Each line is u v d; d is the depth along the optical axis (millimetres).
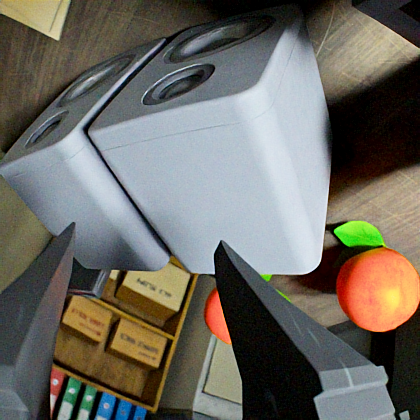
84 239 241
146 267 252
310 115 212
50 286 87
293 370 101
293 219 183
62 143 168
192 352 1633
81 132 176
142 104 156
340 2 217
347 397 95
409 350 1275
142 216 231
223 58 166
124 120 150
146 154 162
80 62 287
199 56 184
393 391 1340
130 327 1629
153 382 1647
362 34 234
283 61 161
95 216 213
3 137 388
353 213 392
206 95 139
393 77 257
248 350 124
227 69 153
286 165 162
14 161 185
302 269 215
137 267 256
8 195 687
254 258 214
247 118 138
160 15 244
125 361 1710
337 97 284
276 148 153
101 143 160
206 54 182
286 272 220
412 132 294
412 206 365
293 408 99
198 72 167
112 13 243
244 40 182
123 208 214
